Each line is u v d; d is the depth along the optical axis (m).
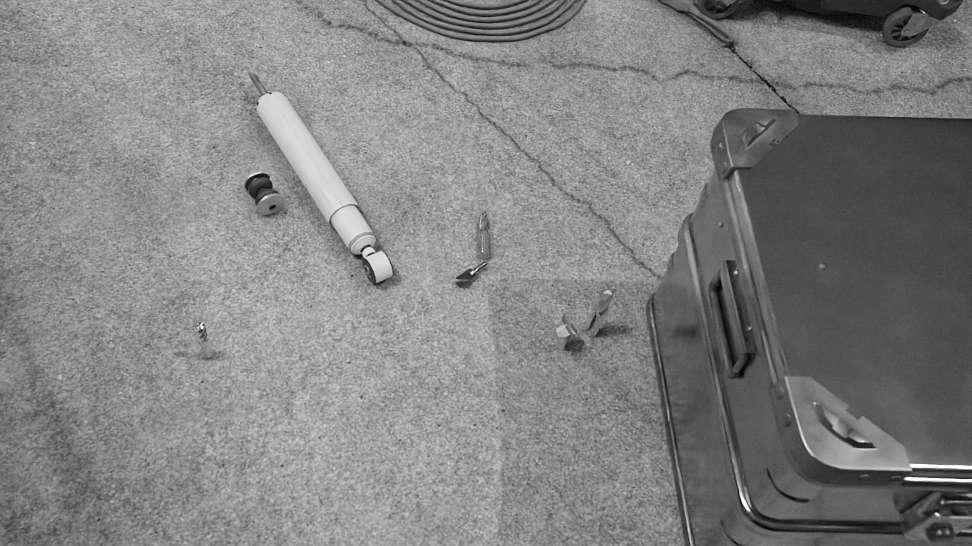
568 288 1.250
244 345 1.144
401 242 1.261
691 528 1.059
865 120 0.989
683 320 1.100
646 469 1.112
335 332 1.169
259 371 1.126
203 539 1.008
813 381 0.794
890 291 0.862
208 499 1.032
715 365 0.986
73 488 1.025
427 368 1.155
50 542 0.991
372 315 1.190
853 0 1.564
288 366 1.135
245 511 1.029
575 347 1.198
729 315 0.929
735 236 0.907
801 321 0.832
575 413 1.143
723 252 0.976
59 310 1.144
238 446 1.070
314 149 1.276
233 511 1.028
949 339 0.839
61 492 1.021
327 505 1.042
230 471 1.052
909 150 0.970
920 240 0.902
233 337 1.149
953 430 0.786
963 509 0.850
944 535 0.840
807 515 0.877
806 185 0.927
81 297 1.157
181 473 1.046
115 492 1.027
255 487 1.045
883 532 0.905
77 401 1.081
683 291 1.102
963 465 0.769
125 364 1.113
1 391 1.078
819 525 0.898
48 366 1.101
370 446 1.087
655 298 1.216
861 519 0.890
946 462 0.768
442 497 1.062
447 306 1.211
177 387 1.103
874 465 0.756
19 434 1.052
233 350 1.139
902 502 0.853
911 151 0.969
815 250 0.880
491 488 1.075
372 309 1.195
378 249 1.250
